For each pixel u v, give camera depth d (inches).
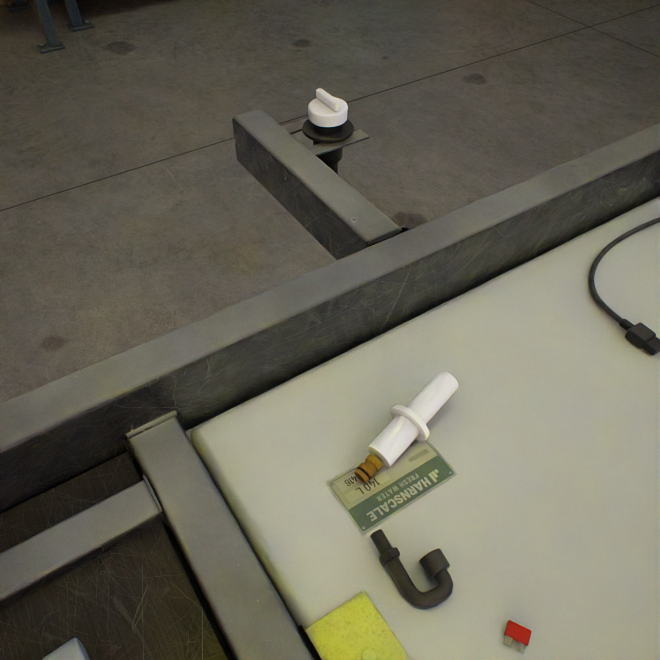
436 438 23.79
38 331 52.45
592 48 92.51
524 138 74.56
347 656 18.40
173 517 20.61
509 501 22.00
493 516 21.61
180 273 57.58
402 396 25.16
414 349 26.90
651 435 23.94
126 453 22.99
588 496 22.15
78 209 64.31
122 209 64.35
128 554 20.37
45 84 83.57
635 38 95.12
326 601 19.60
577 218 31.88
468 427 24.14
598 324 27.99
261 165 33.53
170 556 20.33
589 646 18.74
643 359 26.58
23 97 81.01
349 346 27.41
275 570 20.35
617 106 80.19
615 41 94.31
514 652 18.61
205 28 96.89
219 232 61.80
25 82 83.94
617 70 87.44
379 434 22.89
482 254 28.82
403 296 27.30
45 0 86.50
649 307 28.76
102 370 21.88
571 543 20.95
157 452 22.31
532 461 23.12
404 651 18.50
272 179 33.02
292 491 22.22
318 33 95.79
